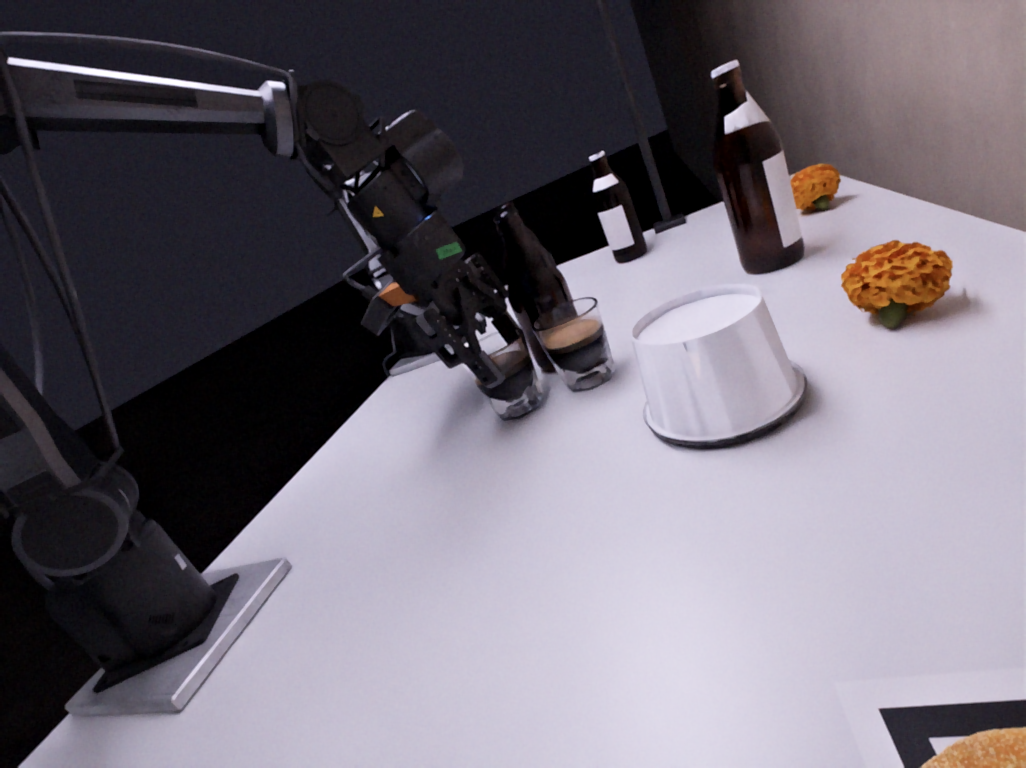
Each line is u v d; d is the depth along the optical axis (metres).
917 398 0.322
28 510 0.341
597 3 0.909
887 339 0.390
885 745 0.179
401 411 0.727
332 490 0.582
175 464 4.556
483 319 0.589
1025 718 0.170
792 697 0.205
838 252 0.574
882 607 0.220
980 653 0.191
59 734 0.390
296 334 10.246
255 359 9.364
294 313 16.506
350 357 5.563
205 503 3.232
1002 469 0.254
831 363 0.393
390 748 0.260
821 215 0.711
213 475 3.723
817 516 0.275
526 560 0.342
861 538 0.253
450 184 0.498
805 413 0.354
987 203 0.738
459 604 0.331
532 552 0.346
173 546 0.418
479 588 0.337
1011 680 0.180
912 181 0.938
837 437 0.321
